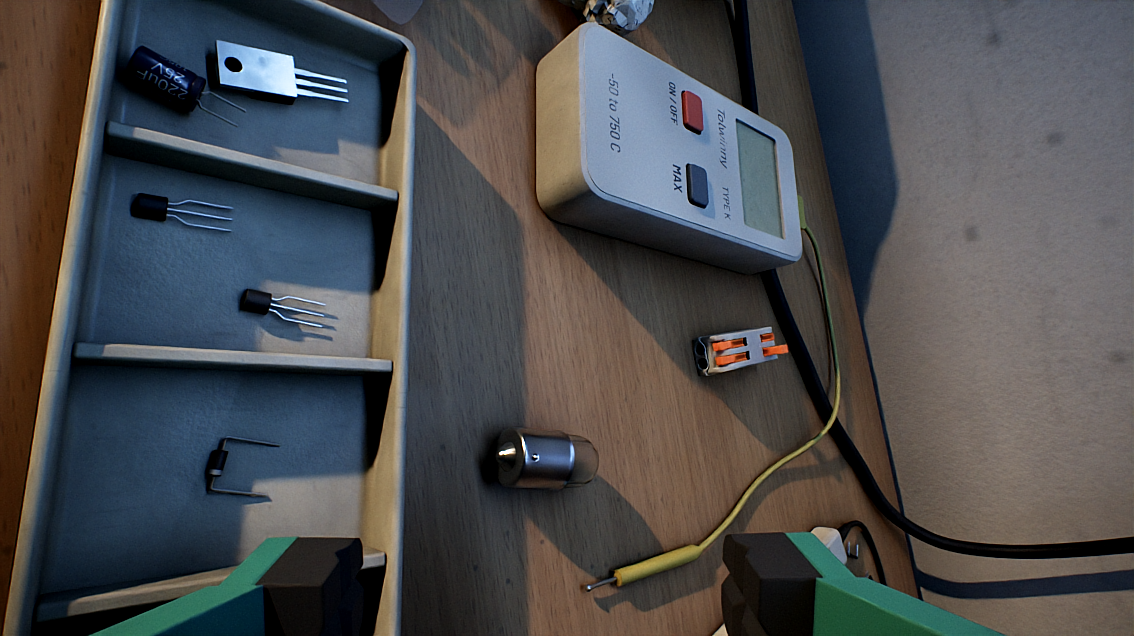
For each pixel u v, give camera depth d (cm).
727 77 27.1
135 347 10.3
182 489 11.2
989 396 28.8
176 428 11.3
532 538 16.3
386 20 16.2
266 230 12.9
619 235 20.1
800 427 25.8
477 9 18.4
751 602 8.8
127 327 11.1
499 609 15.3
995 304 28.3
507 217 17.7
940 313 30.2
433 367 15.3
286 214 13.3
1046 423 27.1
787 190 23.9
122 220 11.3
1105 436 25.6
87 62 11.7
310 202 13.7
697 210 19.8
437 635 14.2
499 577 15.5
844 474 27.5
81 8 11.8
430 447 14.9
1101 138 25.0
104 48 10.6
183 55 12.5
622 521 18.5
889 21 31.0
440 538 14.6
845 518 26.9
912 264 31.0
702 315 22.8
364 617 12.8
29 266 10.7
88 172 10.2
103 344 10.1
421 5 17.1
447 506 14.9
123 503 10.6
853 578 8.5
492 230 17.3
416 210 15.8
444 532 14.7
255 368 11.8
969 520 29.8
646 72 19.4
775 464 23.7
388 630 12.0
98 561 10.3
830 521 26.0
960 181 29.1
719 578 20.8
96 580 10.2
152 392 11.2
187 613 7.3
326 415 13.1
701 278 23.2
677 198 19.2
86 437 10.5
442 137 16.7
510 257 17.5
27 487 9.1
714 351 21.7
